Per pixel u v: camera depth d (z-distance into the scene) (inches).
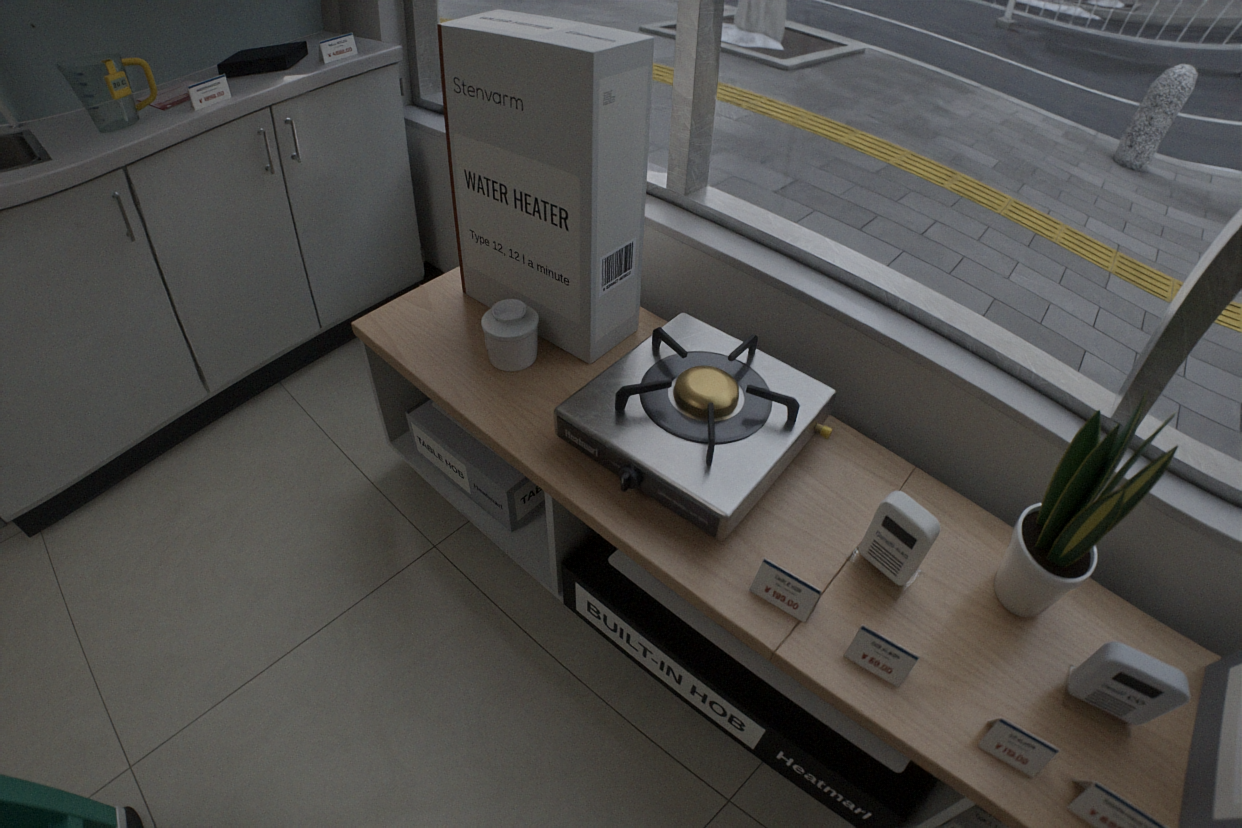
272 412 68.29
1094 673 27.92
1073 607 34.23
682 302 55.40
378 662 48.99
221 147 51.67
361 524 58.52
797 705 38.89
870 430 48.02
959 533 38.70
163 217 50.51
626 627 44.49
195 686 45.46
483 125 43.05
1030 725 29.16
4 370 44.95
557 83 37.03
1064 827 25.41
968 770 27.77
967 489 43.90
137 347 54.05
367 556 56.11
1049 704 29.91
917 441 45.34
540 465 42.35
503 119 41.53
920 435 44.91
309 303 67.87
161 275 53.57
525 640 51.19
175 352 57.67
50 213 42.67
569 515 45.88
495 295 52.54
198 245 54.64
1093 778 26.92
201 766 40.84
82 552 53.39
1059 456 37.18
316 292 67.90
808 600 34.13
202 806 38.77
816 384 43.73
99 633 47.63
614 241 44.39
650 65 38.36
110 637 47.50
